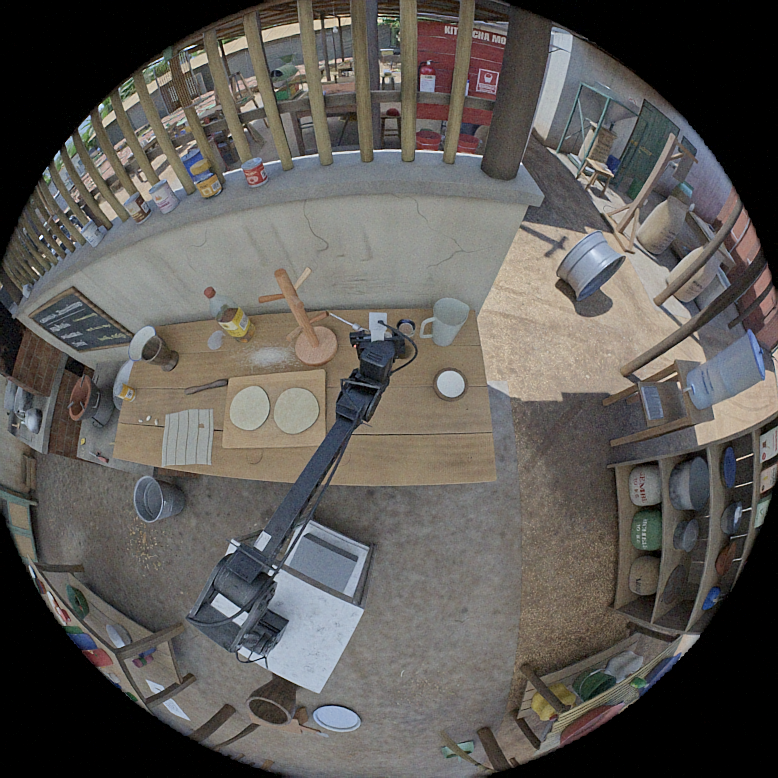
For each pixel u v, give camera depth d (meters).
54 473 1.484
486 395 0.854
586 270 1.658
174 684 0.762
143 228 0.528
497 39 0.965
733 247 1.752
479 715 0.923
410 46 0.267
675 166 1.180
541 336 1.881
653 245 2.202
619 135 2.466
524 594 1.276
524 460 1.574
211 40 0.148
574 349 1.841
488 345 1.857
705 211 2.770
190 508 1.482
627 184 3.087
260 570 0.308
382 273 0.841
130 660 0.879
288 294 0.626
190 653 1.076
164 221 0.529
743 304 1.924
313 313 0.976
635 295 2.061
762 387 1.620
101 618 0.876
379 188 0.533
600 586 1.229
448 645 1.182
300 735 0.842
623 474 1.404
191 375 0.902
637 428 1.603
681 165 1.094
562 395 1.715
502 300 1.996
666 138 1.814
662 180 2.862
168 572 1.308
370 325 0.542
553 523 1.423
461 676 1.086
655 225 2.003
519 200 0.533
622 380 1.744
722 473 0.626
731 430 1.494
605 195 2.769
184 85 0.229
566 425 1.640
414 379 0.877
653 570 0.961
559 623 1.170
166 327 0.988
